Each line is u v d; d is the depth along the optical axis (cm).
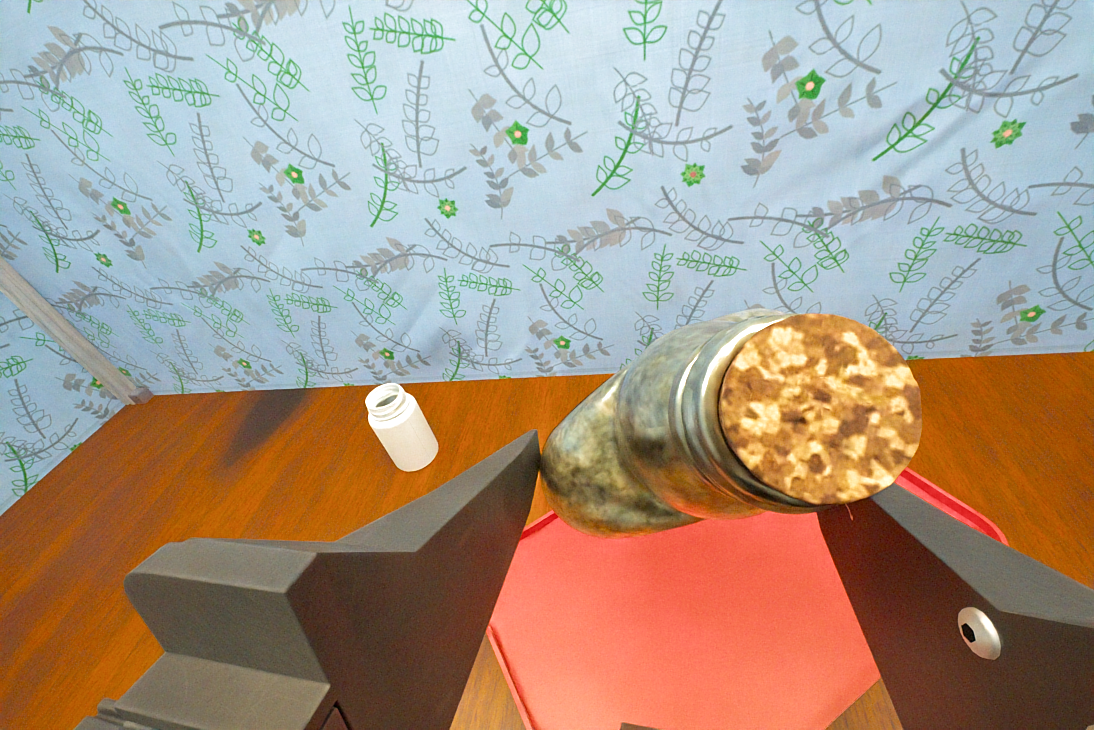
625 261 42.8
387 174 40.3
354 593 6.4
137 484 52.8
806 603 27.8
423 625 8.0
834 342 5.3
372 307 50.5
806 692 24.7
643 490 10.4
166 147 41.4
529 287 46.1
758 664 26.0
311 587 5.7
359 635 6.6
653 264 42.6
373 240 44.9
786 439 5.2
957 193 35.0
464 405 52.6
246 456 53.0
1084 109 30.5
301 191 42.5
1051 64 29.2
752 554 30.7
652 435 8.3
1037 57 29.1
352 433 52.6
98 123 40.7
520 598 31.7
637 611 29.5
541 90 34.3
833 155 34.5
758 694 25.0
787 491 5.2
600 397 10.9
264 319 54.0
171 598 5.9
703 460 6.2
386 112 36.9
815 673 25.2
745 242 39.9
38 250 51.7
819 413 5.2
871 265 39.7
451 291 47.7
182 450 56.1
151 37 35.5
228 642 6.1
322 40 34.0
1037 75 29.7
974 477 35.2
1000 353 43.5
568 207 40.1
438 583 8.3
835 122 33.1
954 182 34.5
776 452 5.2
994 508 33.2
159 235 48.0
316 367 58.3
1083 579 28.9
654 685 26.3
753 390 5.3
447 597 8.6
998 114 31.4
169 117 39.5
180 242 48.2
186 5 33.7
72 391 60.7
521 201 40.3
